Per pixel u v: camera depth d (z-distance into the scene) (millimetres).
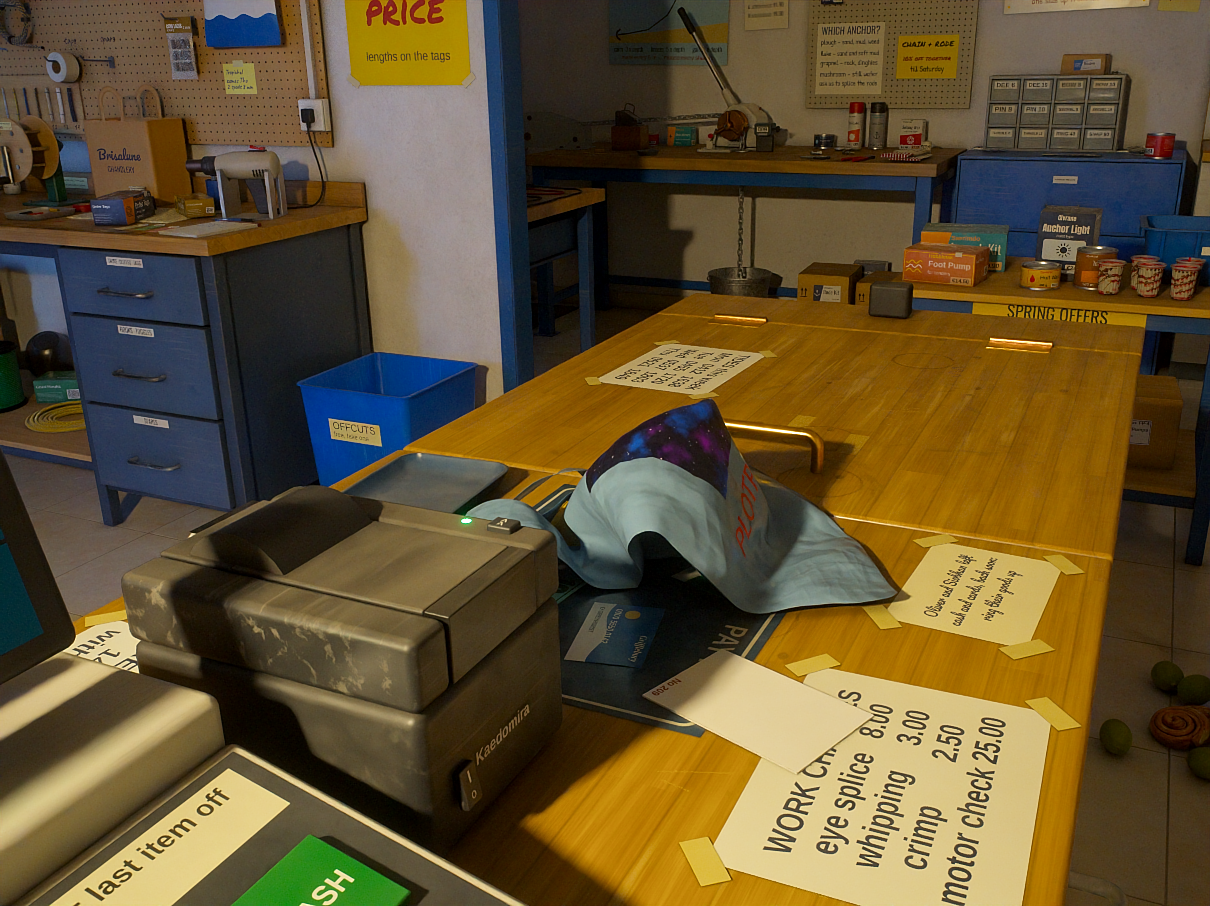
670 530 788
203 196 3202
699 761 656
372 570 594
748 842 588
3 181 3375
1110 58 4689
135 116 3611
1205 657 2524
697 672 745
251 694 578
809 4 5115
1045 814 605
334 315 3321
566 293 5583
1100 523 964
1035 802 614
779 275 5606
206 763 522
